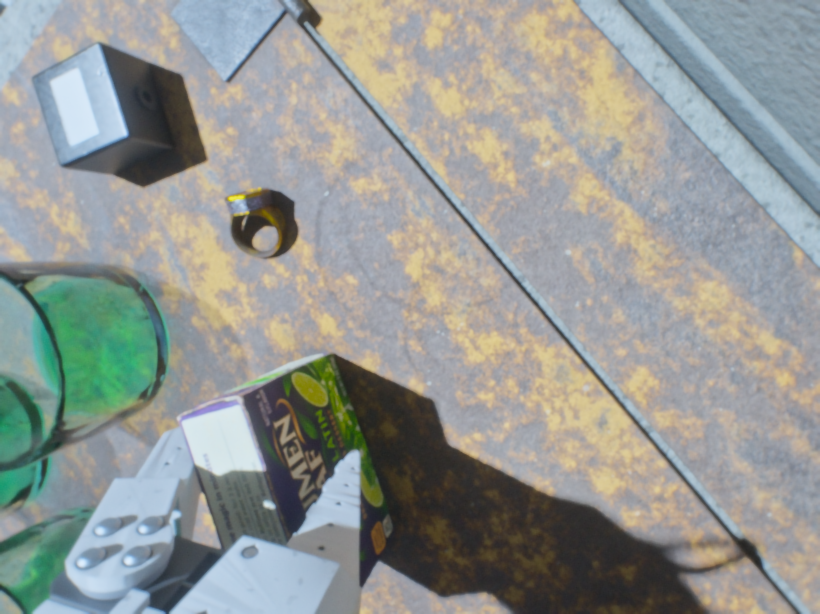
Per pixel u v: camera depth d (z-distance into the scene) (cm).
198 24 23.9
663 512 20.8
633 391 20.7
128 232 26.5
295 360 24.7
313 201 23.5
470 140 21.4
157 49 24.8
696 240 19.5
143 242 26.3
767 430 19.6
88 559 12.5
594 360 21.4
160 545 13.2
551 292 21.1
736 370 19.6
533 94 20.5
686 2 18.7
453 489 23.2
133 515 14.1
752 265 19.1
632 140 19.7
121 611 12.0
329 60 22.7
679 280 19.8
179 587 13.0
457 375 22.5
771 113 19.4
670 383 20.3
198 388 26.4
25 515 30.8
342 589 13.1
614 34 19.8
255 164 24.1
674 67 19.4
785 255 18.8
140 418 27.7
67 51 26.3
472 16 20.8
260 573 13.0
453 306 22.2
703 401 20.0
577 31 19.8
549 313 21.7
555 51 20.1
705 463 20.3
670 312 20.0
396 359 23.3
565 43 20.0
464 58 21.1
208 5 23.6
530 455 22.1
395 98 22.0
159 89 25.0
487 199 21.4
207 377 26.2
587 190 20.3
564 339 21.6
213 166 24.7
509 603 23.1
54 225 27.8
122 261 26.8
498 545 22.9
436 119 21.6
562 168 20.5
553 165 20.6
